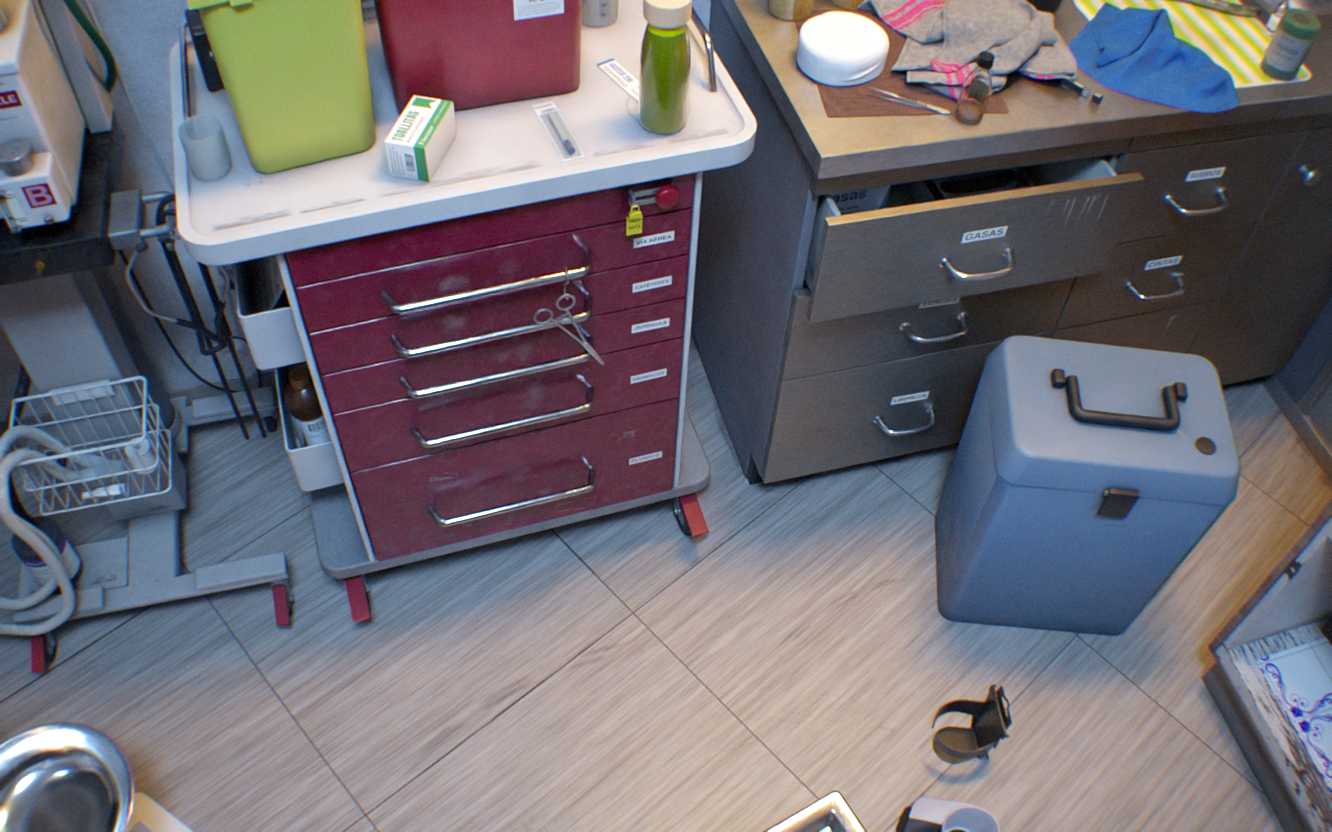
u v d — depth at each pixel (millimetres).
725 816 1925
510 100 1565
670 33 1419
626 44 1669
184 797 1898
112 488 1854
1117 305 2095
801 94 1666
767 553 2259
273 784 1923
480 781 1947
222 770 1933
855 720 2044
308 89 1384
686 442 2216
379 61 1625
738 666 2104
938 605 2184
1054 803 1952
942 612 2170
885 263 1735
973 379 2154
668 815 1923
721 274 2257
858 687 2085
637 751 1994
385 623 2129
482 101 1552
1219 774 1989
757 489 2353
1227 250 2055
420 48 1456
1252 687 1927
